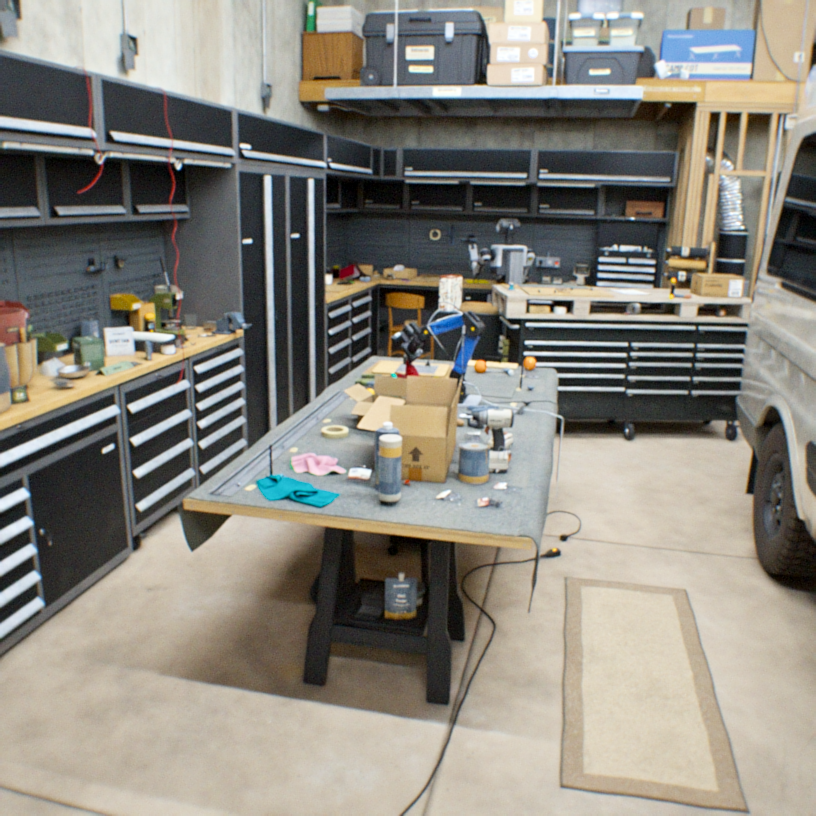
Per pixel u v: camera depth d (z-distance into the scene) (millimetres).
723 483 4944
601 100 5436
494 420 2724
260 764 2389
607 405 5681
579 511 4449
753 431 4070
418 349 3844
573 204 7458
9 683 2736
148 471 3764
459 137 7806
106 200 3788
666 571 3733
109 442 3466
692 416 5775
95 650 2965
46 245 3657
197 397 4260
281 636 3109
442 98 5914
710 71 6047
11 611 2905
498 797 2276
